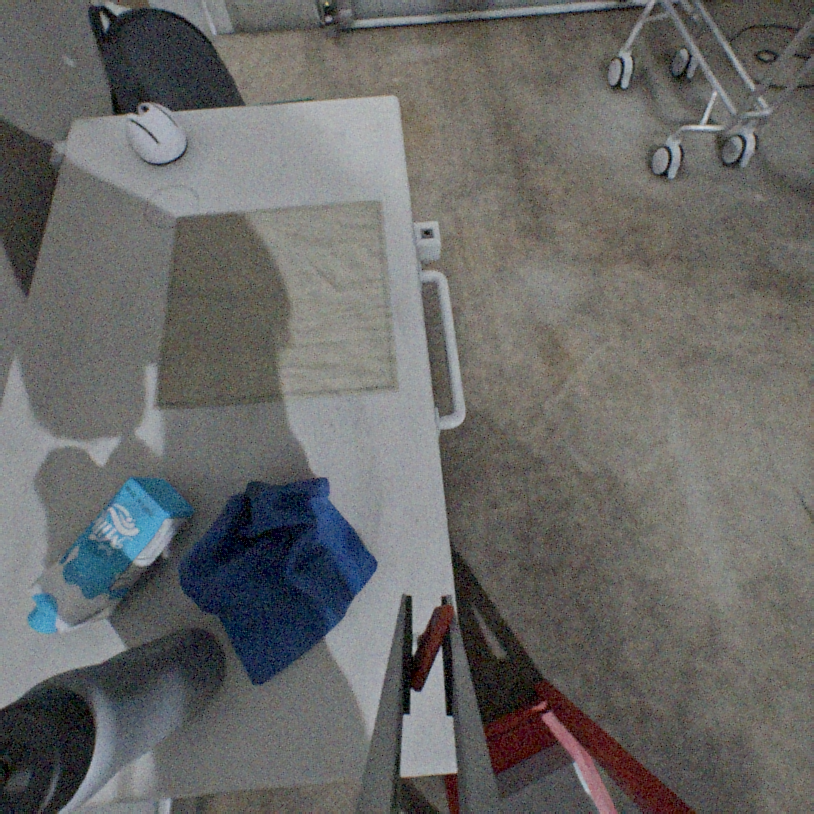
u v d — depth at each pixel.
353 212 0.613
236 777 0.395
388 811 0.077
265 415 0.513
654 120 1.851
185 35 0.819
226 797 1.086
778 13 2.066
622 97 1.903
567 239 1.647
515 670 1.166
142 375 0.534
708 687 1.144
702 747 1.101
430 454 0.493
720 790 1.072
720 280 1.572
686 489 1.320
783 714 1.122
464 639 1.195
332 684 0.418
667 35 2.034
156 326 0.558
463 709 0.099
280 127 0.675
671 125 1.839
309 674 0.421
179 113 0.691
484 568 1.256
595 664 1.167
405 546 0.460
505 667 1.169
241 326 0.554
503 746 0.987
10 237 0.678
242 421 0.511
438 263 1.620
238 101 0.933
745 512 1.293
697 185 1.725
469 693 0.103
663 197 1.708
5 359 0.652
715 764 1.089
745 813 1.056
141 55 0.758
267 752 0.400
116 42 0.750
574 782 0.882
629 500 1.313
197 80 0.818
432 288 1.583
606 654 1.175
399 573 0.451
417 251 0.612
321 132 0.670
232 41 2.087
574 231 1.659
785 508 1.295
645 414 1.404
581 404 1.420
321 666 0.423
